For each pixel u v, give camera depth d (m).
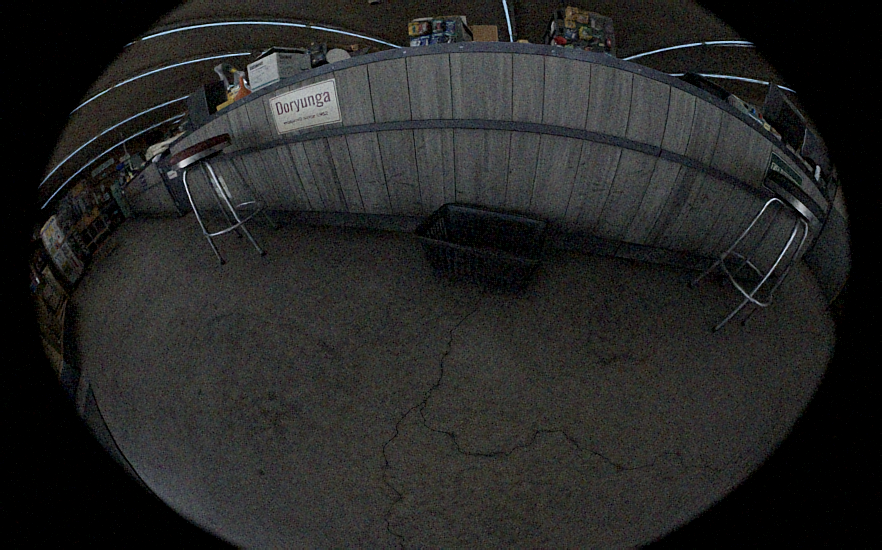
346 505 0.272
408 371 0.653
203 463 0.244
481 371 0.644
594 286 0.879
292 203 1.284
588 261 1.000
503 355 0.682
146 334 0.646
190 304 0.850
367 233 1.251
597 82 0.491
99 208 2.125
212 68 1.607
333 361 0.677
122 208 2.943
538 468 0.371
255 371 0.617
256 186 1.238
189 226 1.643
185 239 1.430
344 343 0.733
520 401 0.553
